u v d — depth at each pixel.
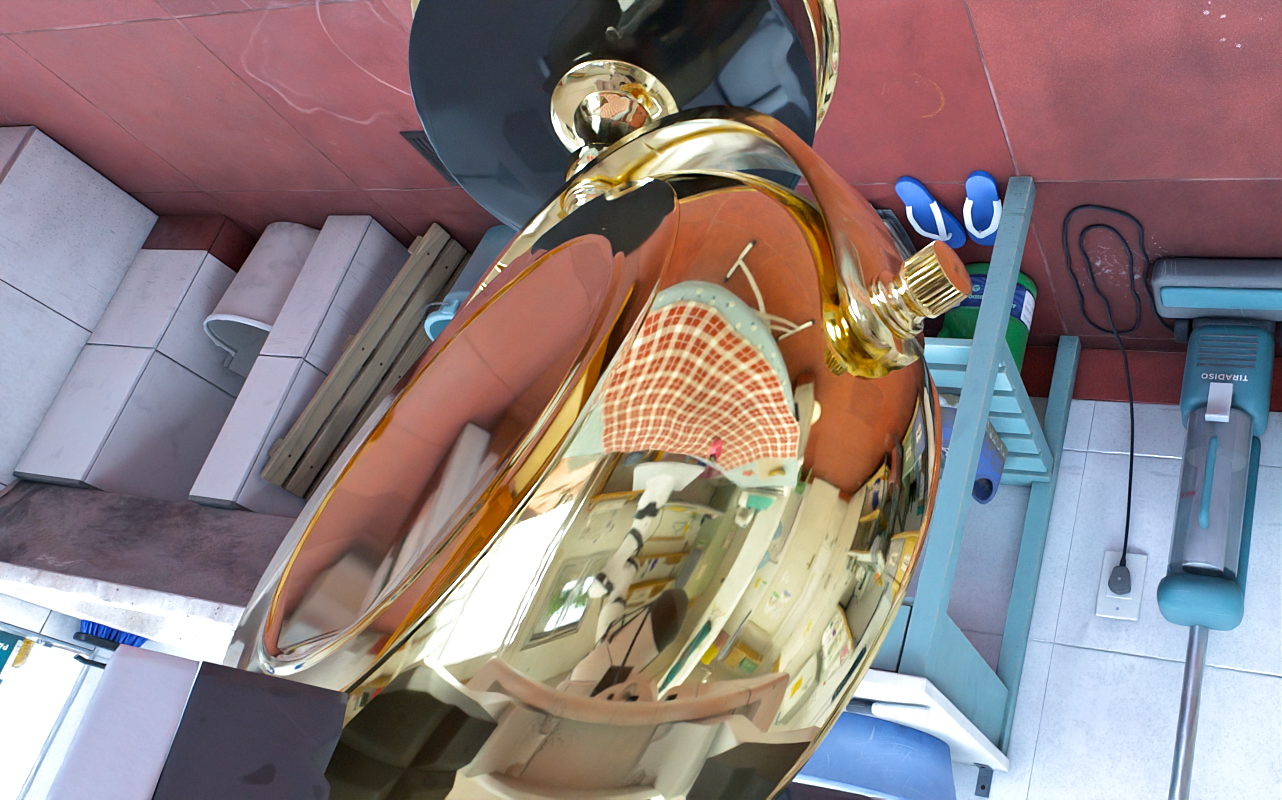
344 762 0.083
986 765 1.798
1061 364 2.079
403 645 0.082
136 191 2.477
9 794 2.392
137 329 2.394
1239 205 1.650
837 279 0.095
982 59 1.504
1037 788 1.801
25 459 2.319
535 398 0.096
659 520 0.081
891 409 0.096
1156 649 1.838
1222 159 1.570
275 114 2.049
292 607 0.108
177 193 2.438
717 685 0.083
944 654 1.504
